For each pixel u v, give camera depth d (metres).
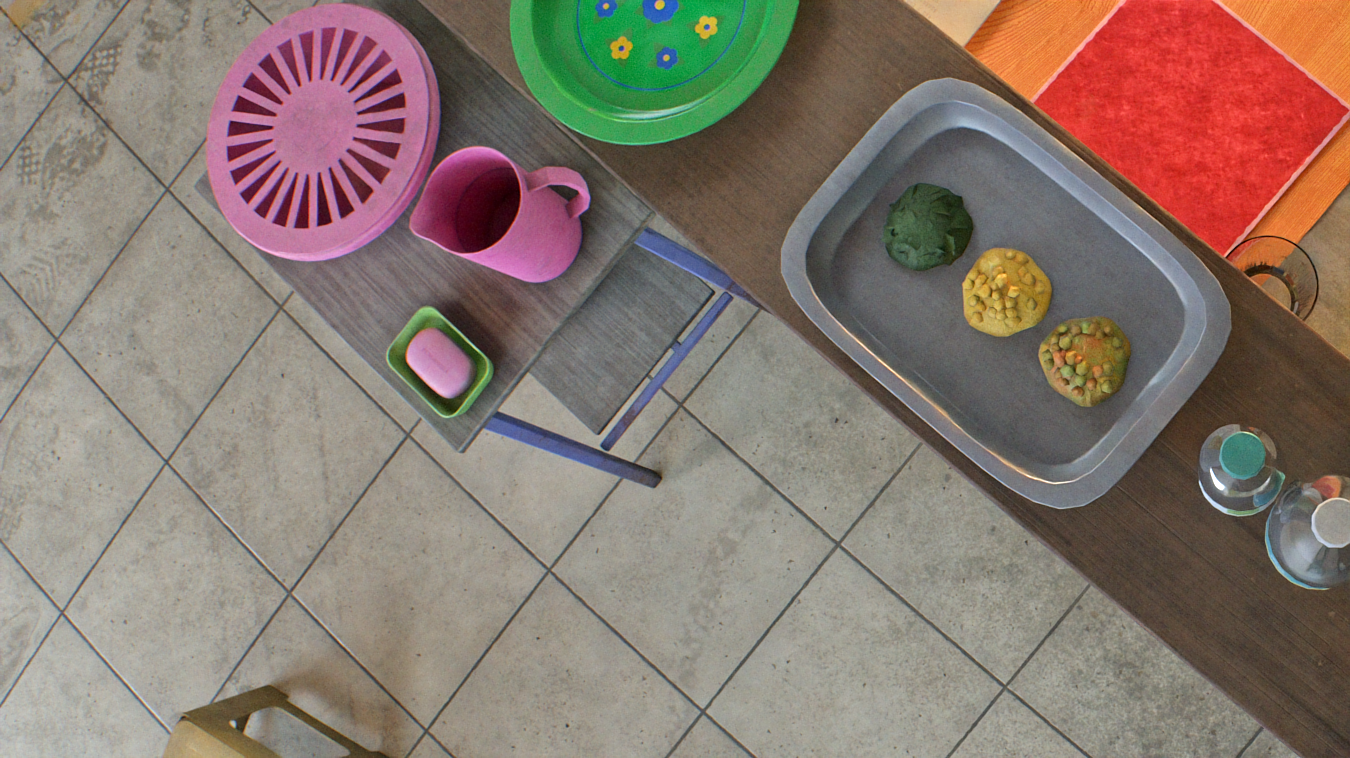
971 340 1.271
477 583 2.328
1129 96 1.558
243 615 2.308
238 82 1.614
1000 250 1.273
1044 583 2.360
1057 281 1.278
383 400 2.349
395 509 2.334
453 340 1.688
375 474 2.338
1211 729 2.348
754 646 2.336
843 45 1.294
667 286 2.141
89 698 2.284
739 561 2.347
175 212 2.364
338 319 1.703
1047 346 1.263
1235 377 1.279
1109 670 2.351
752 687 2.330
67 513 2.311
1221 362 1.279
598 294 2.137
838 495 2.361
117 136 2.373
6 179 2.358
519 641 2.323
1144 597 1.260
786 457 2.364
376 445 2.342
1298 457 1.274
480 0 1.287
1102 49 1.562
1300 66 1.568
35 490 2.312
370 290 1.708
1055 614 2.356
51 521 2.308
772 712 2.327
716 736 2.321
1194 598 1.261
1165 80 1.561
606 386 2.126
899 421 1.267
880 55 1.294
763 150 1.283
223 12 2.399
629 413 2.135
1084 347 1.254
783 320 1.271
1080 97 1.557
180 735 2.036
